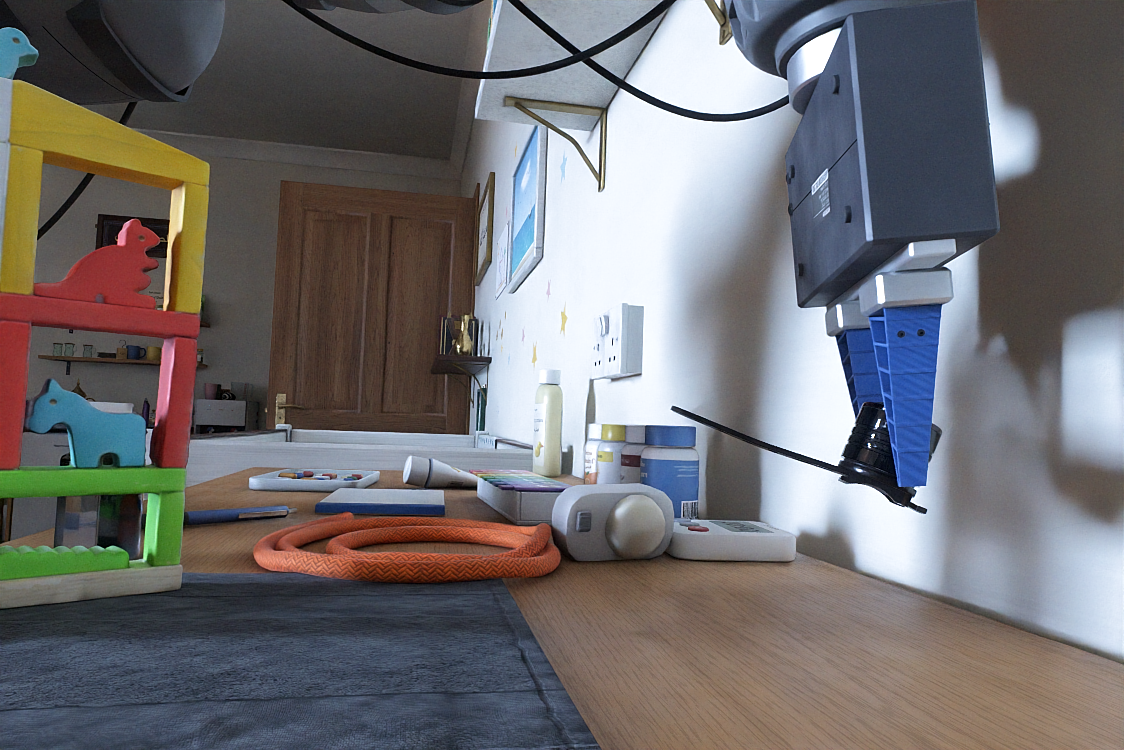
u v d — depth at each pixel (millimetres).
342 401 3604
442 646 253
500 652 250
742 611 336
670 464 590
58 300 290
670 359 838
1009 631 318
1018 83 364
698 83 793
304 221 3622
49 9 379
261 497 726
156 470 312
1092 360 317
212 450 1203
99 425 302
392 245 3697
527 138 1922
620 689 231
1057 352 335
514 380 2114
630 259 1016
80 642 243
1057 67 342
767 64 327
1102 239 315
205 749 169
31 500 4404
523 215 2002
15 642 240
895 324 262
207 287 5148
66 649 235
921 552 416
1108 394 309
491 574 360
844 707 222
